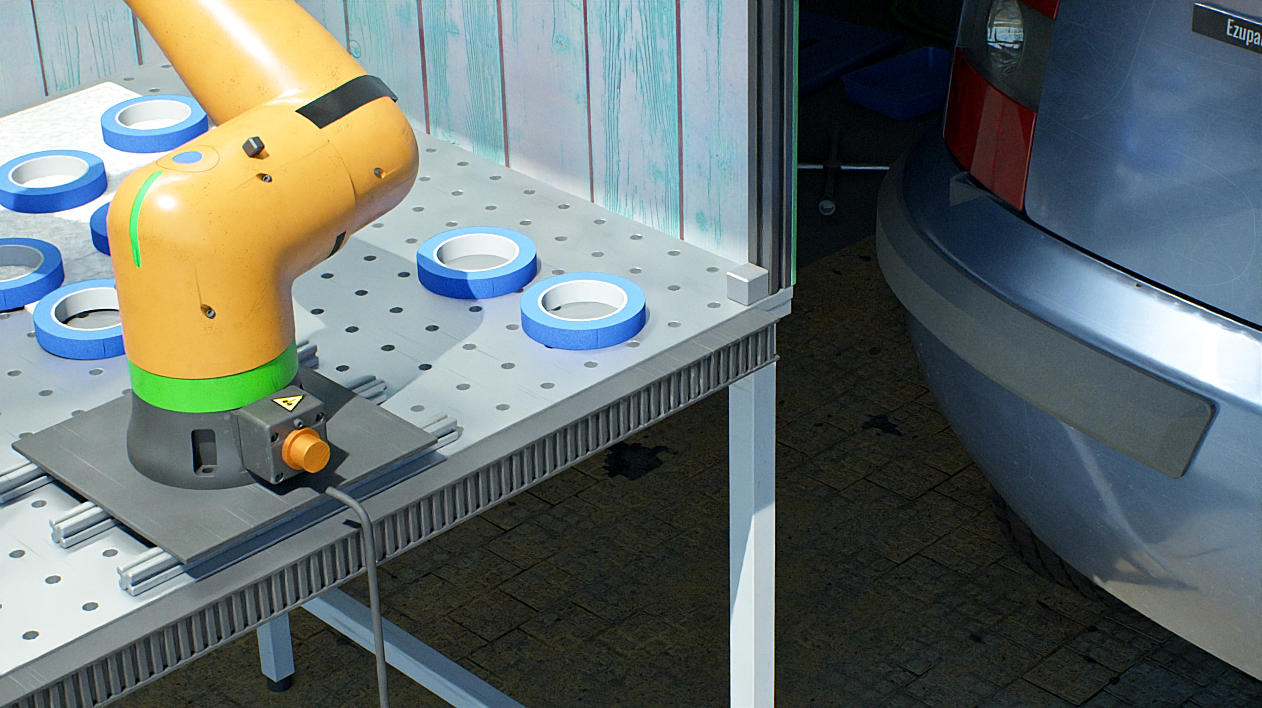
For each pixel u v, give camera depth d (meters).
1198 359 2.056
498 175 2.460
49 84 2.688
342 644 3.317
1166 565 2.184
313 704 3.200
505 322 2.173
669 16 2.208
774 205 2.159
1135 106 2.069
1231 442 2.039
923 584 3.401
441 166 2.484
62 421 1.987
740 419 2.278
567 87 2.356
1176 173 2.049
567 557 3.491
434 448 1.975
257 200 1.823
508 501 3.633
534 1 2.345
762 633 2.398
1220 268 2.039
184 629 1.791
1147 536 2.182
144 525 1.841
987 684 3.189
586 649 3.288
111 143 2.540
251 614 1.834
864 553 3.475
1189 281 2.070
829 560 3.463
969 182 2.310
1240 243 2.015
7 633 1.765
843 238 4.393
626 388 2.065
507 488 1.992
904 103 4.823
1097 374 2.115
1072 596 3.362
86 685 1.742
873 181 4.609
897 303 4.162
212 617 1.807
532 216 2.370
